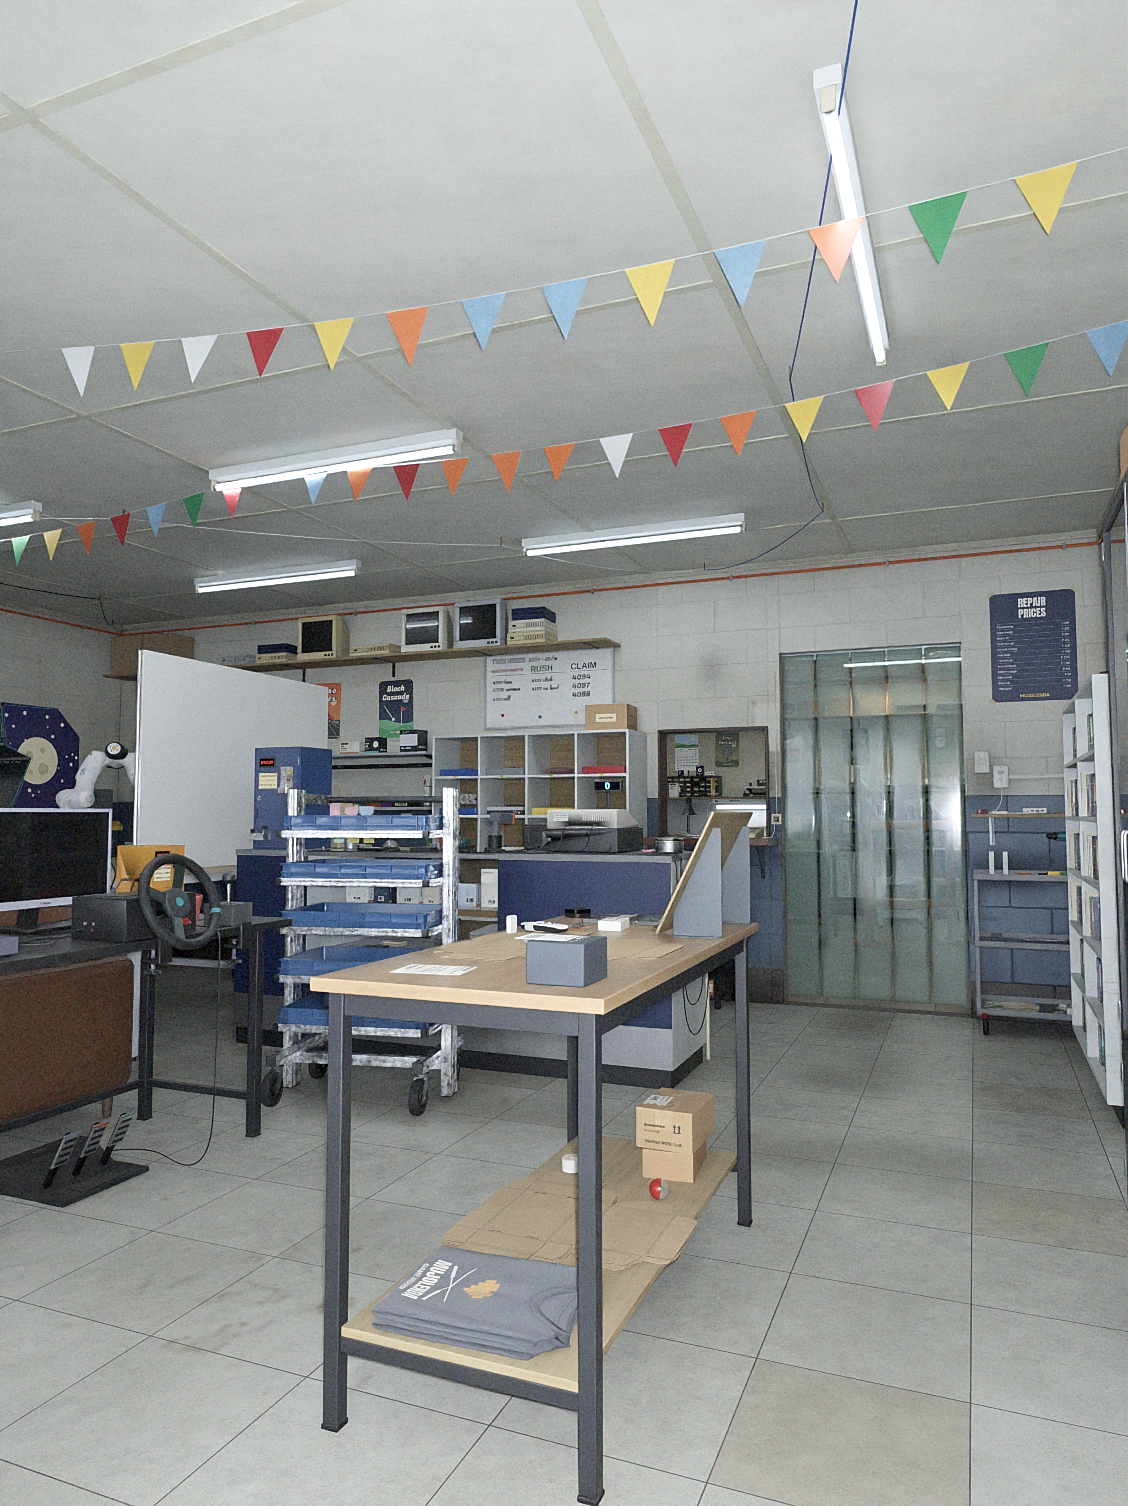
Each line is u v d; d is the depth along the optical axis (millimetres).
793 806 8337
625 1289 1895
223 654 7399
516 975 1810
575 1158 2550
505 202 2411
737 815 2554
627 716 5845
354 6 1826
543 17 1852
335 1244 1765
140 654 4476
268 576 6013
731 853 2677
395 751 6768
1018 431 3856
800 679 10924
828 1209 2725
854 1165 3067
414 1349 1700
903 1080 4046
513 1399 1841
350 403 3587
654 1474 1631
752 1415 1791
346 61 1960
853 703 10583
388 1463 1659
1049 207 2153
